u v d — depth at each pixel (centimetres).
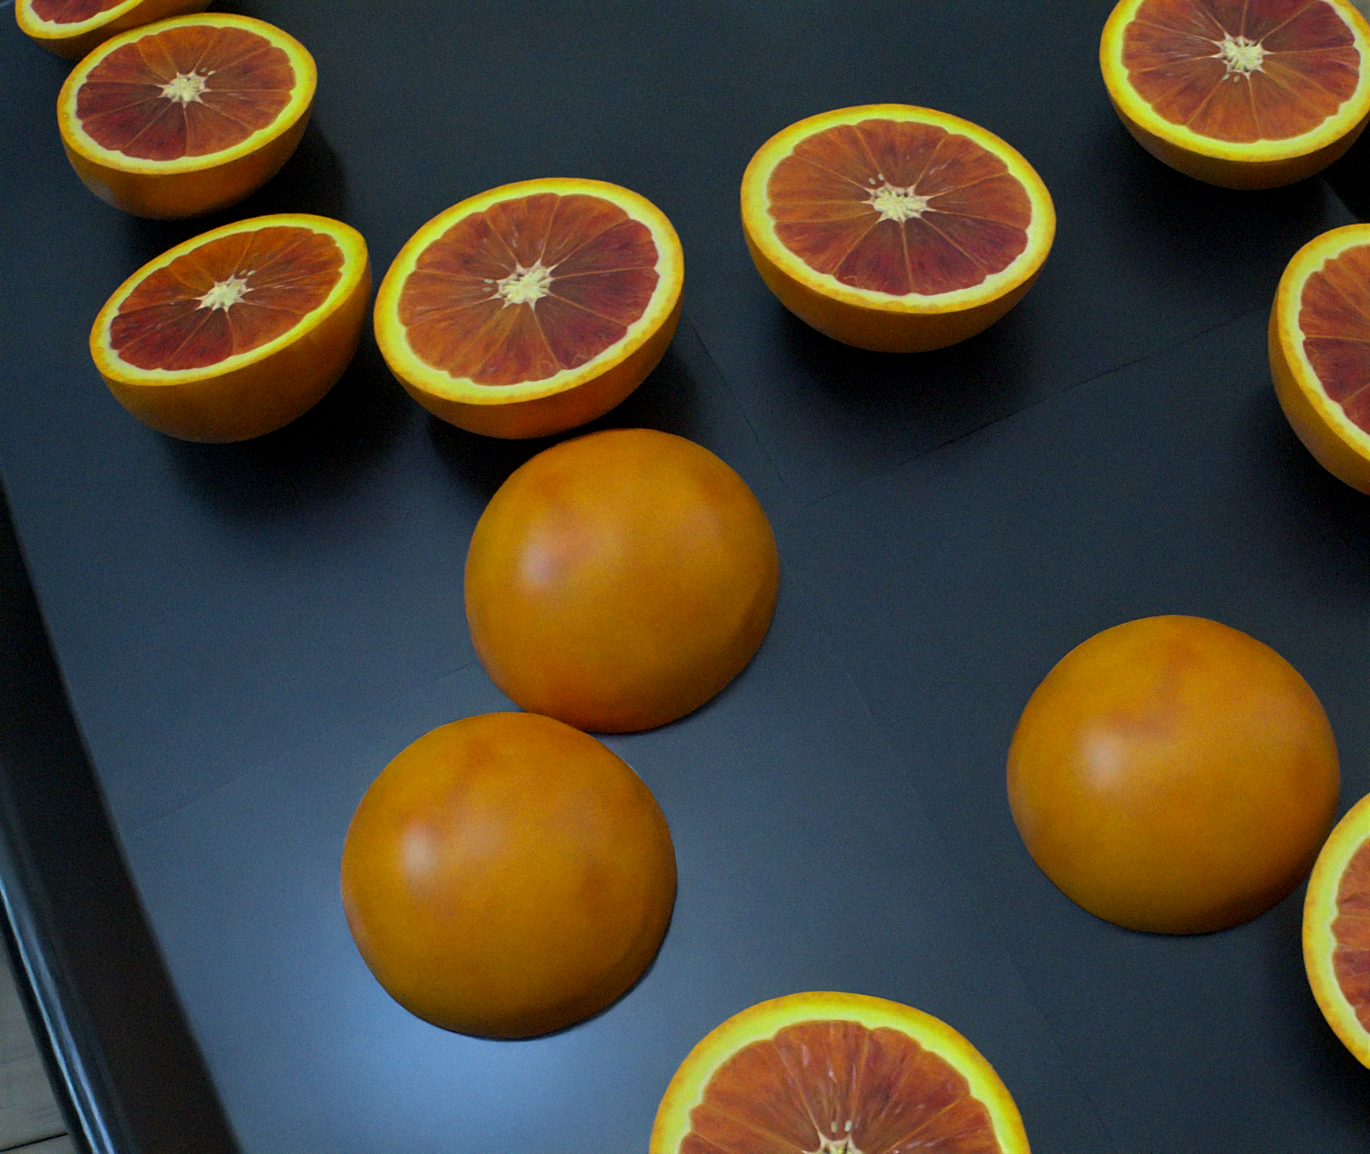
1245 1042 40.1
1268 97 44.7
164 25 46.1
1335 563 44.0
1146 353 45.9
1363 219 47.5
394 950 38.5
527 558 40.5
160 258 44.1
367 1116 39.2
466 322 42.0
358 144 48.1
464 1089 39.5
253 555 43.7
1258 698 39.4
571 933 38.3
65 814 40.3
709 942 40.7
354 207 47.3
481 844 37.8
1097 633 43.3
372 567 43.6
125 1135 36.7
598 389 41.4
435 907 37.8
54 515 44.1
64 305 46.3
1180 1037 40.1
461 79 48.9
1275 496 44.6
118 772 41.8
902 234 42.9
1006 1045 40.0
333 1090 39.4
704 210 47.2
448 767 38.7
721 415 45.1
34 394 45.3
